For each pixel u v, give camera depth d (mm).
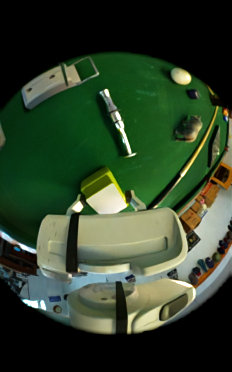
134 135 139
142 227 84
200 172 359
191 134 117
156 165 203
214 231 858
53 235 76
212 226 949
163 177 242
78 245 73
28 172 103
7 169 74
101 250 71
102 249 72
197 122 100
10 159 70
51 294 646
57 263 55
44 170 117
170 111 117
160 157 191
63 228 83
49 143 97
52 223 87
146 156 177
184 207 448
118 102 92
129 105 99
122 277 1134
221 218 878
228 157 818
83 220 91
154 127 137
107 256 67
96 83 58
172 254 56
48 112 65
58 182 142
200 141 206
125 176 190
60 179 140
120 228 84
